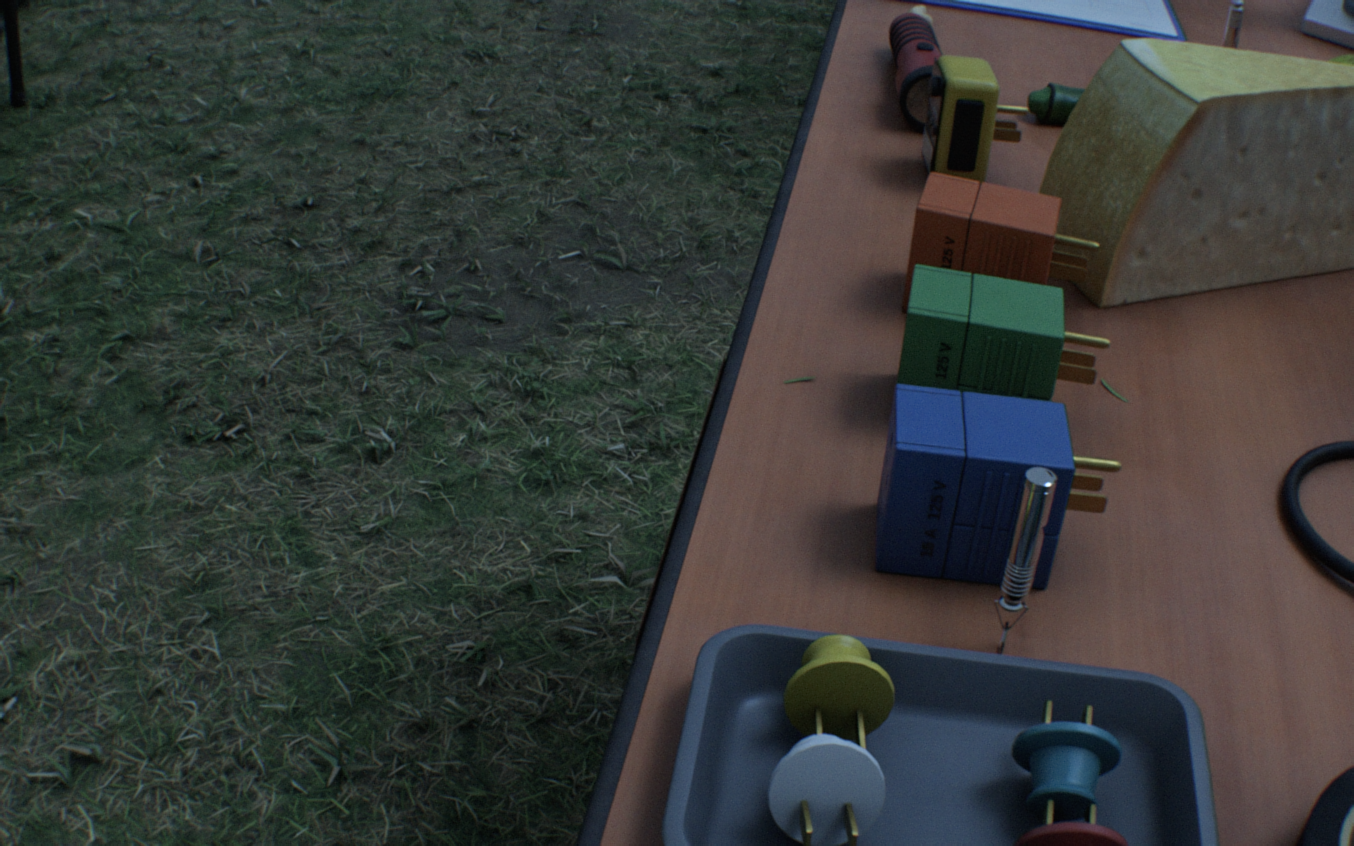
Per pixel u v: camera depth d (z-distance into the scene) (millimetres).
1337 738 505
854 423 646
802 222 794
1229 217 745
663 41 3116
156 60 2928
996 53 1031
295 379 2014
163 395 1964
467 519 1799
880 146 882
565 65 2974
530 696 1570
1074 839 422
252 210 2404
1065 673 495
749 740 491
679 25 3202
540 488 1854
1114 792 479
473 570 1726
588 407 2005
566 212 2451
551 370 2071
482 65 2953
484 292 2229
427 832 1410
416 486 1844
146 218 2367
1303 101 721
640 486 1851
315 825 1403
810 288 738
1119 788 481
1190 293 763
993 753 492
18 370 1991
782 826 450
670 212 2474
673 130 2742
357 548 1742
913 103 895
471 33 3098
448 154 2607
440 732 1518
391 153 2600
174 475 1826
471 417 1969
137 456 1849
